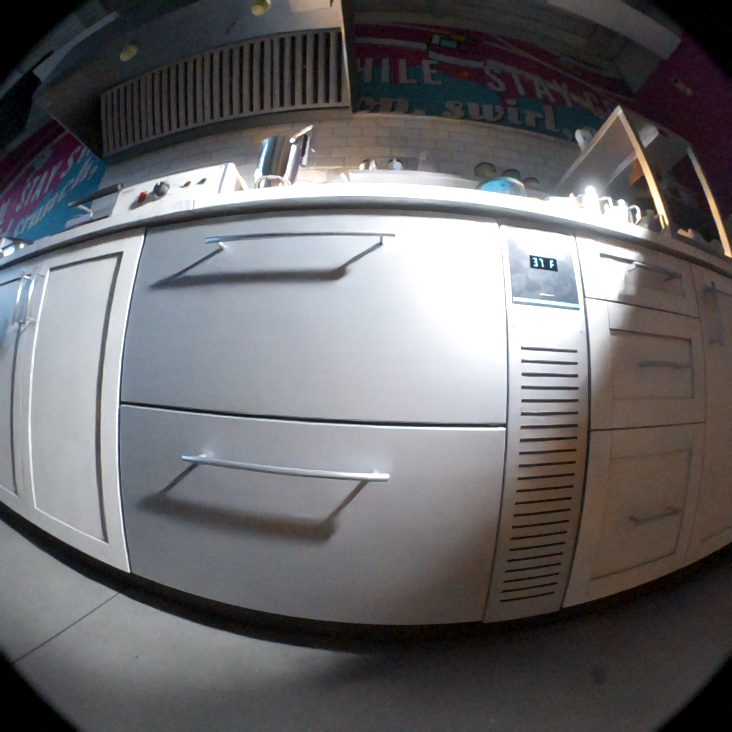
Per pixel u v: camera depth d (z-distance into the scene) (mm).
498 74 1494
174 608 504
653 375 476
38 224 1529
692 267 488
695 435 451
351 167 1302
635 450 458
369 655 458
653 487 453
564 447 467
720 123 764
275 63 1116
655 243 479
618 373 480
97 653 283
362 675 401
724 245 525
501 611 439
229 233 523
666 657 254
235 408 491
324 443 481
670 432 456
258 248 517
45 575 411
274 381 493
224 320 506
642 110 1463
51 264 545
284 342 499
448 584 449
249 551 465
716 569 427
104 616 389
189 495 478
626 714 178
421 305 497
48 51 927
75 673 208
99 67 862
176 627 444
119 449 499
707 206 1168
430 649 472
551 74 1498
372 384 487
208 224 528
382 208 537
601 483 455
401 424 504
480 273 500
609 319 484
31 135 1758
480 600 443
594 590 431
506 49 1534
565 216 485
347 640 502
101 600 433
